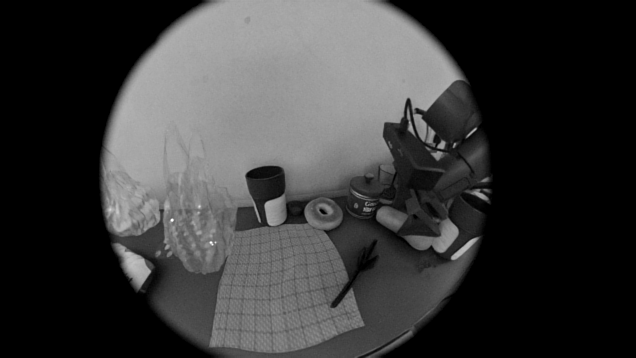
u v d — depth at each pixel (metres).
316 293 0.125
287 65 0.186
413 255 0.143
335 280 0.140
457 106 0.060
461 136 0.065
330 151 0.282
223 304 0.103
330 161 0.294
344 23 0.145
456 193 0.081
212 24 0.116
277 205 0.226
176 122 0.194
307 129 0.252
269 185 0.199
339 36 0.161
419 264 0.125
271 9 0.121
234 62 0.167
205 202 0.298
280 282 0.140
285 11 0.127
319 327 0.085
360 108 0.242
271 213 0.226
